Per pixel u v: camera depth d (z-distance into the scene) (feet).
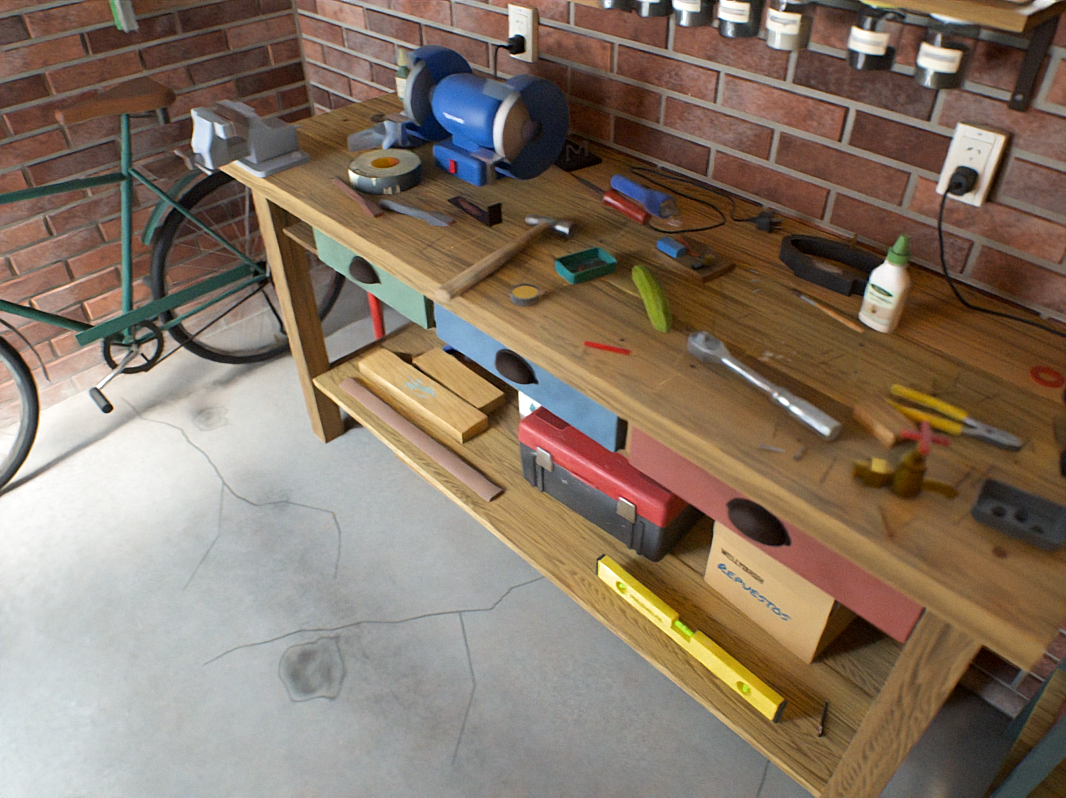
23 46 6.293
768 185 4.772
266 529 6.642
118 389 8.125
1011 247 3.903
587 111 5.576
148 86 6.216
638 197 4.836
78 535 6.592
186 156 5.103
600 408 3.966
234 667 5.630
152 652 5.721
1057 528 2.828
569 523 5.636
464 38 6.149
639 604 5.014
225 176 7.046
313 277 9.516
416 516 6.746
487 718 5.326
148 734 5.223
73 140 6.903
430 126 5.330
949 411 3.309
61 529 6.644
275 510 6.808
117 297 7.883
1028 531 2.750
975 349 3.711
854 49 3.579
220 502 6.884
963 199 3.887
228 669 5.617
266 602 6.068
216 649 5.744
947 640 2.962
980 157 3.730
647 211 4.440
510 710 5.370
